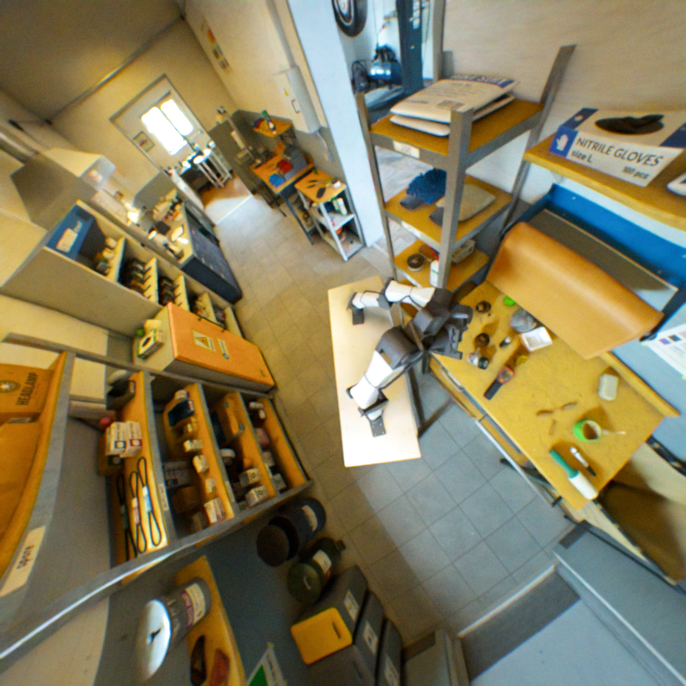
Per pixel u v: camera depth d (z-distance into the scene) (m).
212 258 2.660
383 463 1.701
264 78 1.568
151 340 1.283
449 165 0.473
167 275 2.004
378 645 1.066
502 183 0.748
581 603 0.871
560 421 0.784
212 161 4.478
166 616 0.576
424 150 0.501
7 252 0.977
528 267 0.581
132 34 1.894
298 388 2.165
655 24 0.308
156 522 0.690
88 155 1.487
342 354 1.138
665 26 0.305
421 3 2.707
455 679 0.907
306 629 0.982
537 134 0.508
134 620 0.626
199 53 2.188
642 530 0.799
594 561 0.911
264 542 1.207
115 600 0.621
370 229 2.388
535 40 0.395
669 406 0.634
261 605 1.025
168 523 0.706
